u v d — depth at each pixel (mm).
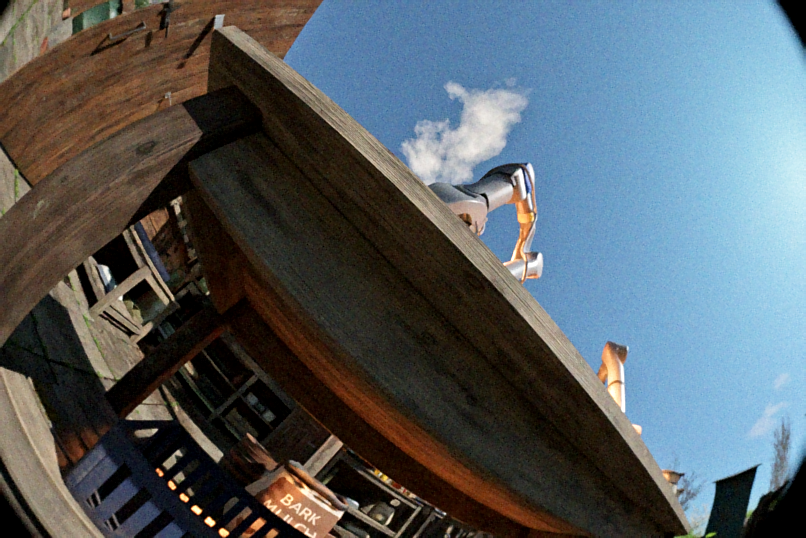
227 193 223
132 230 1351
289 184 256
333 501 852
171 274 1891
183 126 205
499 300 213
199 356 2950
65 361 493
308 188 264
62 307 675
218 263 465
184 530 151
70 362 528
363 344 216
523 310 215
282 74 230
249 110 248
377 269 255
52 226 109
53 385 202
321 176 258
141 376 484
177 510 164
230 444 2138
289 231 234
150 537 151
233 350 2797
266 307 636
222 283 539
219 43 236
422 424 206
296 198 252
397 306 245
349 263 245
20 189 471
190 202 292
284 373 692
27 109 311
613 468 231
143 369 495
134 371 478
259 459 1051
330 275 232
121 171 158
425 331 245
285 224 235
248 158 249
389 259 265
